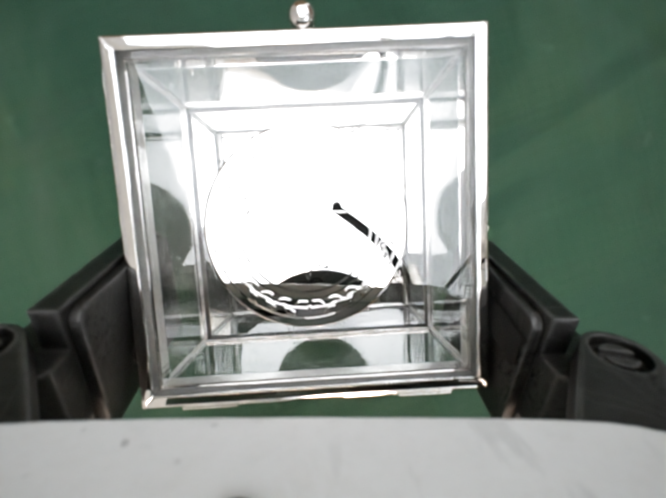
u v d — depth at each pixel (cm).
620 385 5.4
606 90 11.5
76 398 6.5
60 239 11.6
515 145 11.7
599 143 11.7
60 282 11.7
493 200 11.8
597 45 11.4
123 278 7.7
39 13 10.8
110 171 11.4
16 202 11.4
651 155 11.8
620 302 12.4
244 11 11.0
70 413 6.4
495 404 8.1
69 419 6.4
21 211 11.4
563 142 11.7
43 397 5.9
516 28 11.3
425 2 11.1
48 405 6.0
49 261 11.6
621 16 11.3
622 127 11.7
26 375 5.0
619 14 11.3
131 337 8.1
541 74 11.4
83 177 11.4
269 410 12.4
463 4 11.1
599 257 12.2
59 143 11.2
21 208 11.4
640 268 12.2
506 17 11.2
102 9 10.9
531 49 11.3
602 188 11.9
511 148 11.7
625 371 5.7
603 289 12.3
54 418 6.2
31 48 10.9
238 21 11.0
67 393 6.3
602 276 12.2
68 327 6.3
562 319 6.5
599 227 12.0
